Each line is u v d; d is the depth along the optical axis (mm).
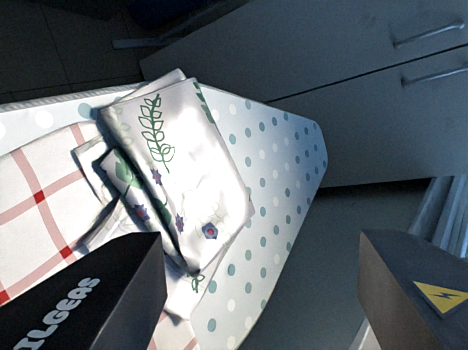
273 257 545
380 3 850
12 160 285
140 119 374
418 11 810
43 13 1206
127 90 378
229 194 446
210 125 434
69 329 73
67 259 309
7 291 272
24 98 1128
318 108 1026
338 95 979
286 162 607
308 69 1007
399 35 848
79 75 1279
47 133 309
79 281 90
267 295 522
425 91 852
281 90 1078
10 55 1111
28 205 290
